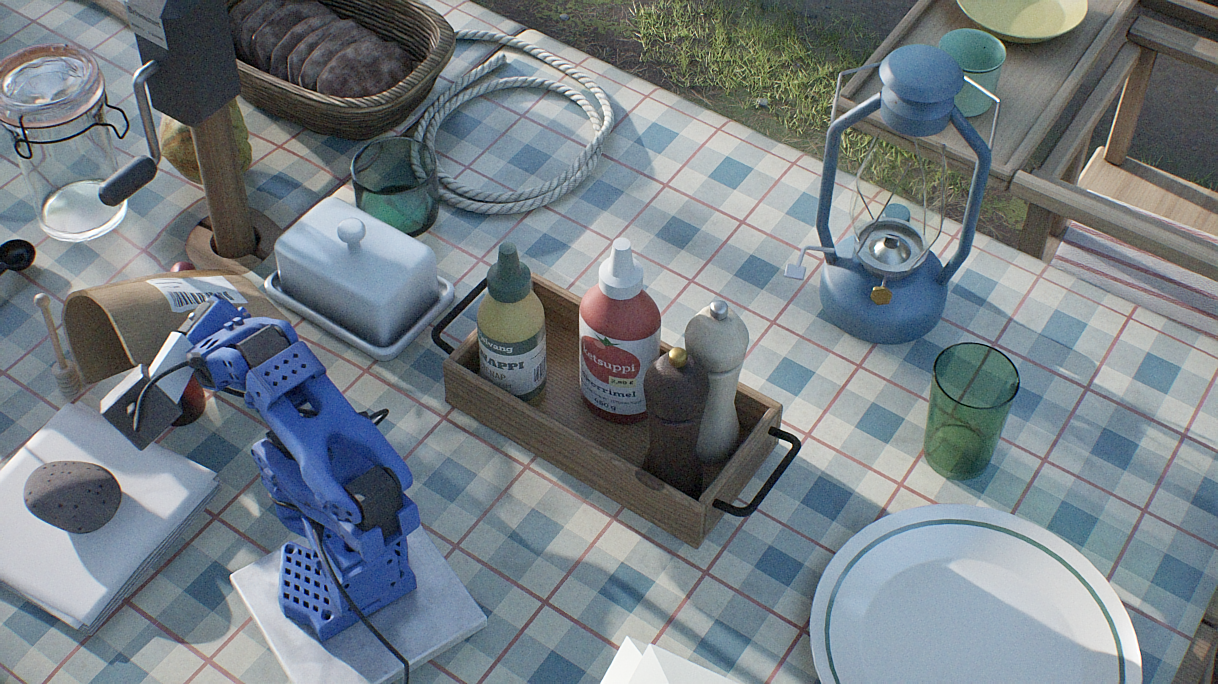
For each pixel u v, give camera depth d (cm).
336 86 162.7
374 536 109.4
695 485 129.1
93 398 138.4
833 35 299.4
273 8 168.9
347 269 140.9
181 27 129.7
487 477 133.1
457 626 121.3
